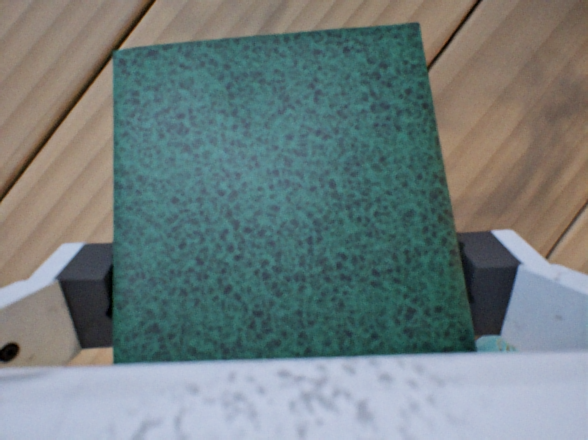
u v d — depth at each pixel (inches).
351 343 3.04
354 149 3.35
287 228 3.22
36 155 6.40
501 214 7.59
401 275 3.13
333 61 3.52
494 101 7.33
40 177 6.26
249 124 3.41
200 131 3.41
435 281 3.13
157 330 3.08
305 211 3.25
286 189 3.29
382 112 3.41
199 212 3.26
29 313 2.93
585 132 7.69
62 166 6.29
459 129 7.28
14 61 6.03
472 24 7.11
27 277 6.38
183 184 3.31
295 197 3.28
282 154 3.35
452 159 7.32
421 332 3.03
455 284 3.13
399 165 3.33
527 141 7.52
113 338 3.09
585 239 7.95
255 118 3.42
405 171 3.32
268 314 3.09
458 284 3.13
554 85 7.49
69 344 3.27
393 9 6.86
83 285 3.13
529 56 7.35
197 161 3.35
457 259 3.18
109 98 6.30
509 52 7.28
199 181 3.32
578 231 7.90
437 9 6.98
